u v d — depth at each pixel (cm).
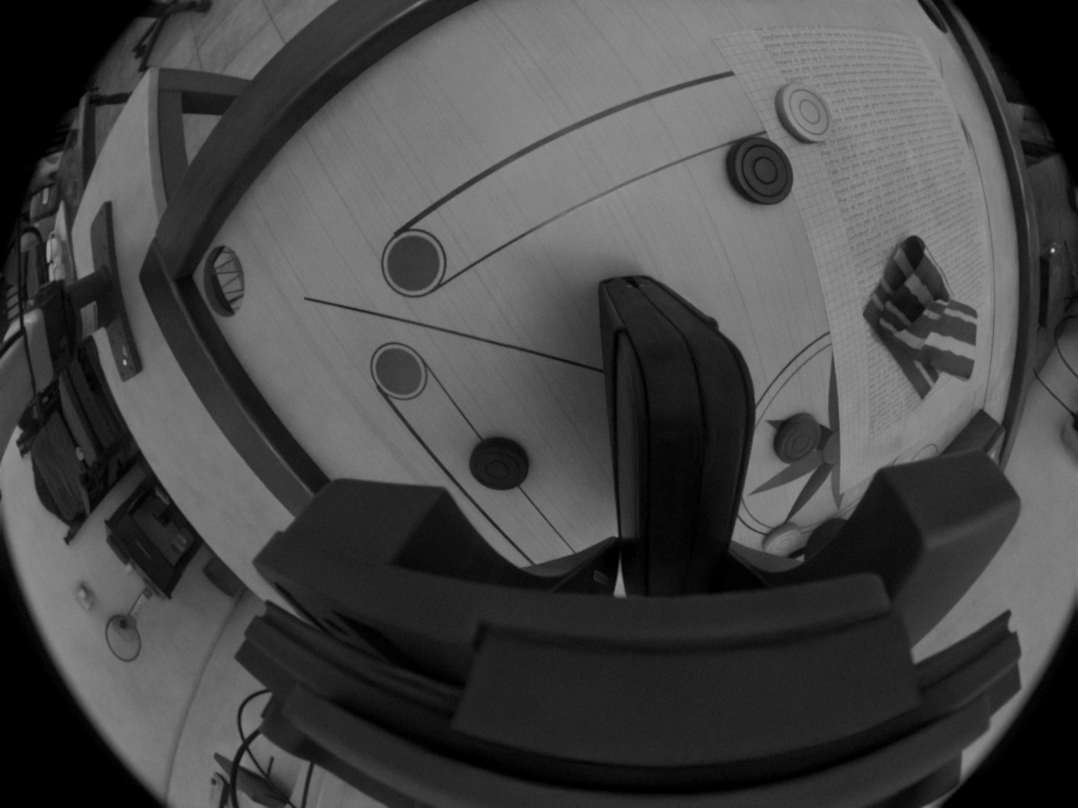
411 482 20.5
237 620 116.6
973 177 8.3
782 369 16.5
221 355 15.7
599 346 16.3
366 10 7.1
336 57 8.2
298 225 13.5
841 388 16.8
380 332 16.2
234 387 16.1
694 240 13.9
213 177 10.0
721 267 14.3
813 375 16.6
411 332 16.2
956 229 10.8
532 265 14.7
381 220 13.7
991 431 14.8
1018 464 21.6
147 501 104.1
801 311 15.0
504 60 10.3
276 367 17.1
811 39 7.7
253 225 13.2
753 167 11.4
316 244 14.0
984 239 10.3
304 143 11.5
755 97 10.3
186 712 55.4
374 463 20.0
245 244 13.6
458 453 19.4
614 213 13.6
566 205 13.5
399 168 12.6
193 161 9.2
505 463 18.6
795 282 14.3
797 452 18.0
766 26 8.0
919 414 17.5
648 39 9.5
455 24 9.2
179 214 10.5
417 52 9.8
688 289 14.9
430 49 9.8
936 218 11.0
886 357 15.7
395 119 11.4
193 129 47.8
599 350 16.4
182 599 99.6
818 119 9.7
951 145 7.9
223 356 15.8
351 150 12.0
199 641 94.8
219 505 27.8
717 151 11.9
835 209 12.3
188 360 14.8
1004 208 8.0
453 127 11.8
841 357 15.9
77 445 54.3
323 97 10.0
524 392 17.5
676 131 11.6
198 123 47.3
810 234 13.1
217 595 123.7
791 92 9.2
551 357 16.6
